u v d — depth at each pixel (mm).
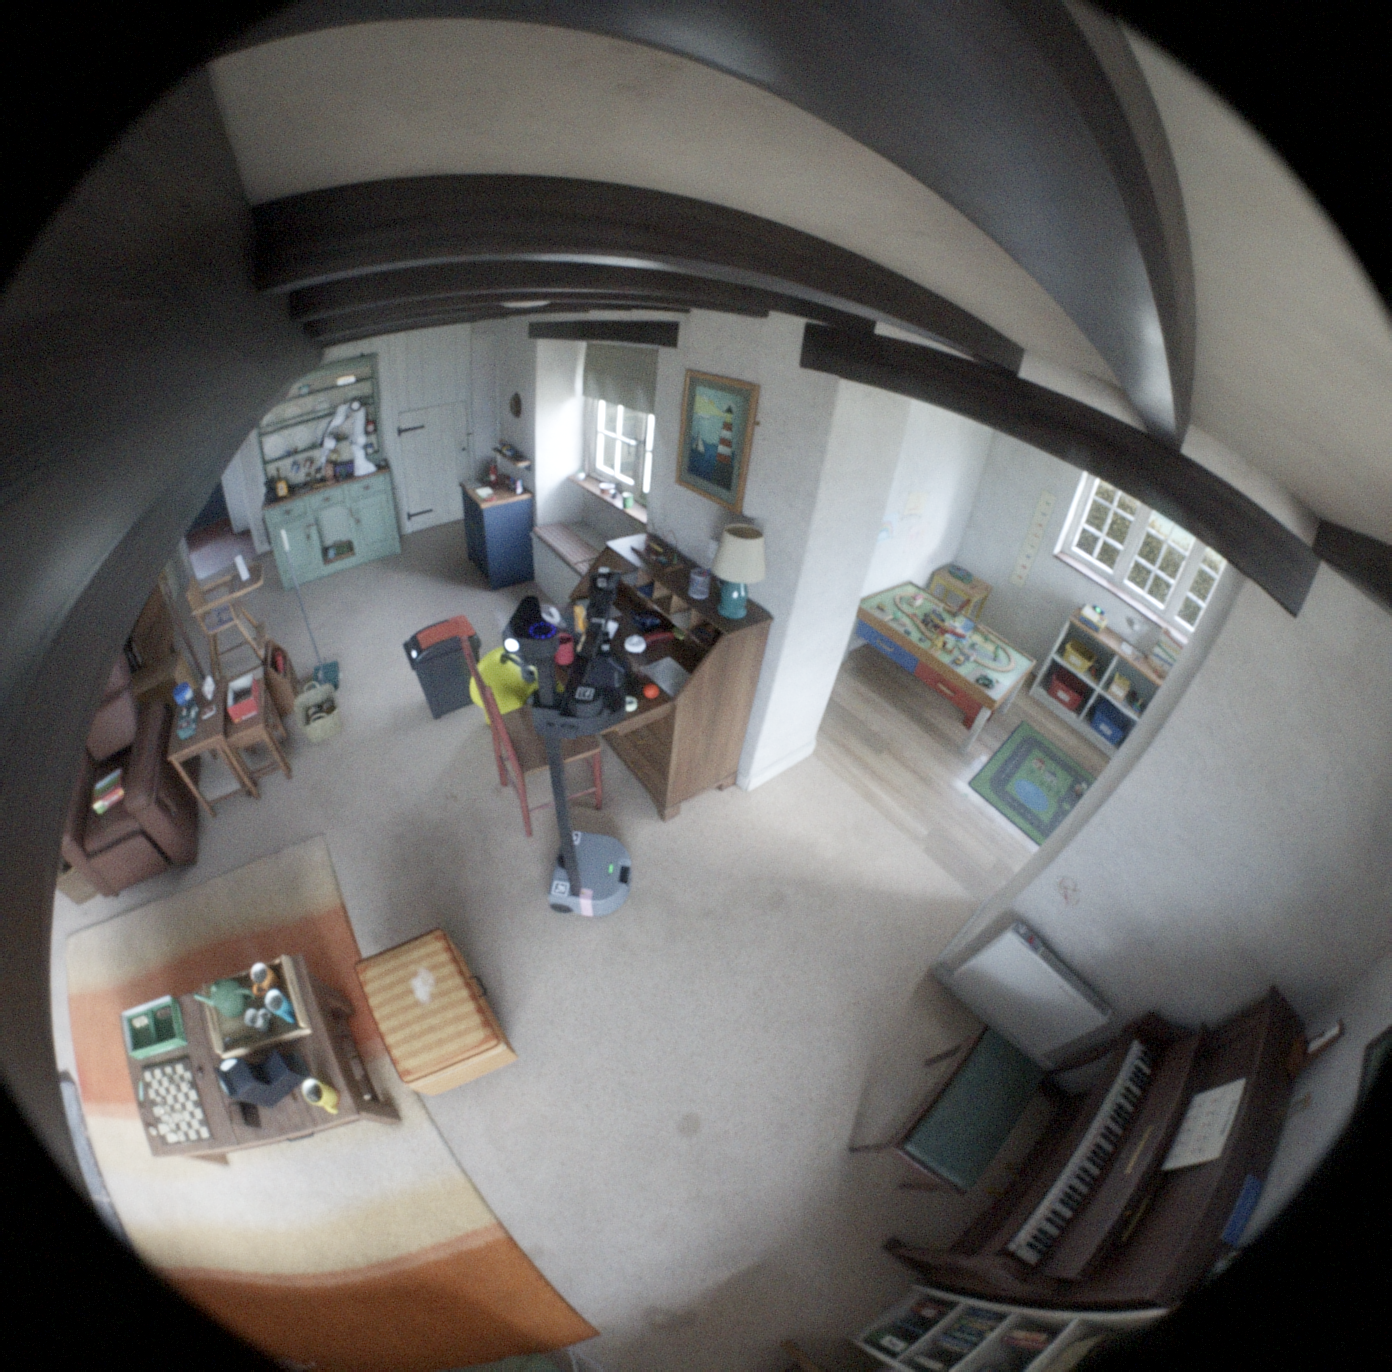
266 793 2184
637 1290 792
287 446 3375
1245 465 544
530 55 85
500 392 3670
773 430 1713
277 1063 846
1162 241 52
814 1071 1554
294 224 184
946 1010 1733
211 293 108
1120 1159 559
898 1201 1068
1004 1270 406
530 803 2454
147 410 73
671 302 1280
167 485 97
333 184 177
